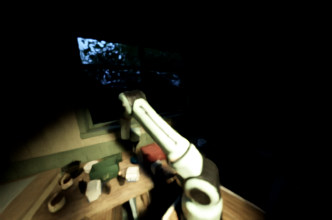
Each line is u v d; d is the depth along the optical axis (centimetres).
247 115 127.2
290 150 75.6
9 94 49.4
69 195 48.4
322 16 62.3
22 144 55.2
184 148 27.7
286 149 77.5
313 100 73.5
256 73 111.1
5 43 45.5
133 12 76.5
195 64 120.4
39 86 55.9
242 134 110.1
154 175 63.0
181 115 119.3
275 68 94.2
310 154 68.0
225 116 159.8
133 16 77.1
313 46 69.3
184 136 119.2
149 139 104.1
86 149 74.7
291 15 76.9
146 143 102.9
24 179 54.2
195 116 134.9
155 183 57.0
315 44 68.1
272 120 102.3
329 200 40.7
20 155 55.2
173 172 64.9
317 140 73.3
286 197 82.5
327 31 61.7
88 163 70.6
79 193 49.9
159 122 31.7
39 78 55.4
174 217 31.5
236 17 102.7
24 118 54.2
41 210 40.4
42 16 51.1
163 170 67.1
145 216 64.8
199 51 120.6
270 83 100.1
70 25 58.9
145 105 34.2
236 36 124.7
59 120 64.0
